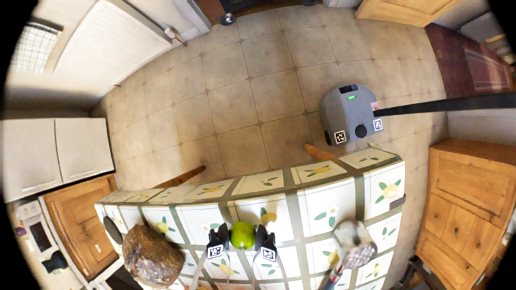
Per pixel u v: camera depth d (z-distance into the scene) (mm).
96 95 988
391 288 977
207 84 957
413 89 802
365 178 193
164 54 967
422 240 786
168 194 294
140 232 207
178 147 1021
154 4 489
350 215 199
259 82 924
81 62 445
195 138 1001
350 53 841
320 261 212
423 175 851
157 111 1015
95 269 485
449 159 582
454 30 544
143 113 1032
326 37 847
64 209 449
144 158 1070
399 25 745
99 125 968
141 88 1015
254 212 212
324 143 922
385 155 223
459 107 198
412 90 805
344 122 744
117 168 1131
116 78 849
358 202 198
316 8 824
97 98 1035
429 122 806
